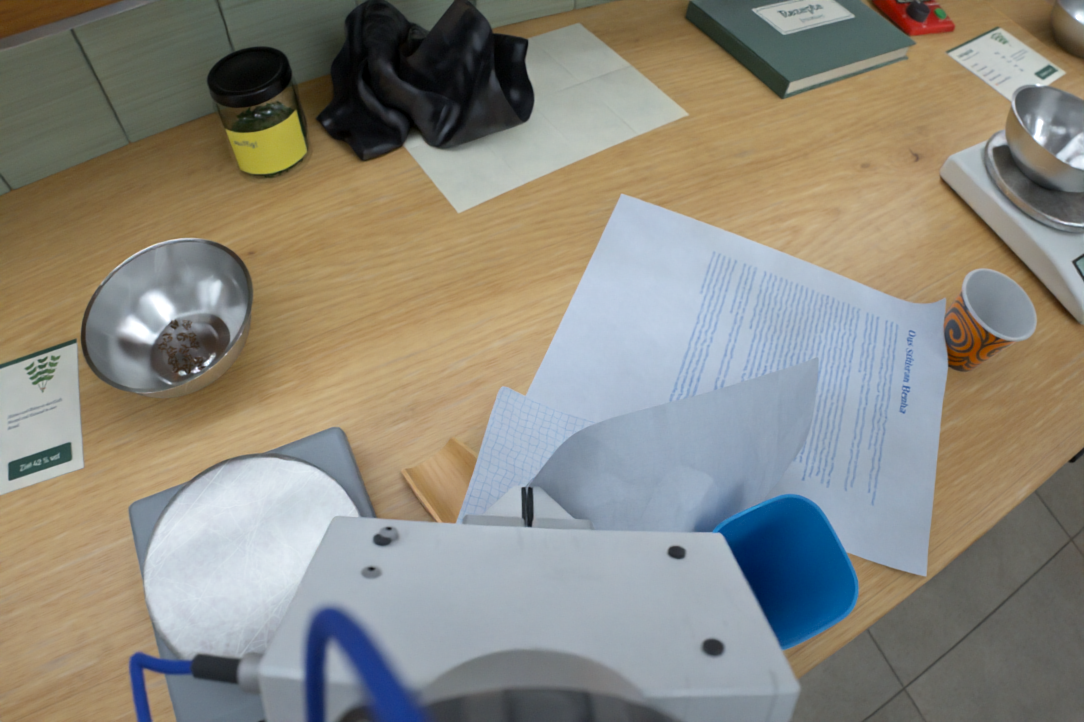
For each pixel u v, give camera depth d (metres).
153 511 0.347
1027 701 1.150
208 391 0.422
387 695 0.057
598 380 0.440
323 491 0.347
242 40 0.512
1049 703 1.148
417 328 0.454
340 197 0.510
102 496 0.381
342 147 0.538
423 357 0.443
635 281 0.482
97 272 0.465
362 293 0.466
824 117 0.596
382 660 0.062
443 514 0.384
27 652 0.331
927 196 0.553
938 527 0.400
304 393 0.425
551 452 0.404
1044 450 0.431
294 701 0.153
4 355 0.425
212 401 0.418
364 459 0.405
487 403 0.429
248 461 0.352
